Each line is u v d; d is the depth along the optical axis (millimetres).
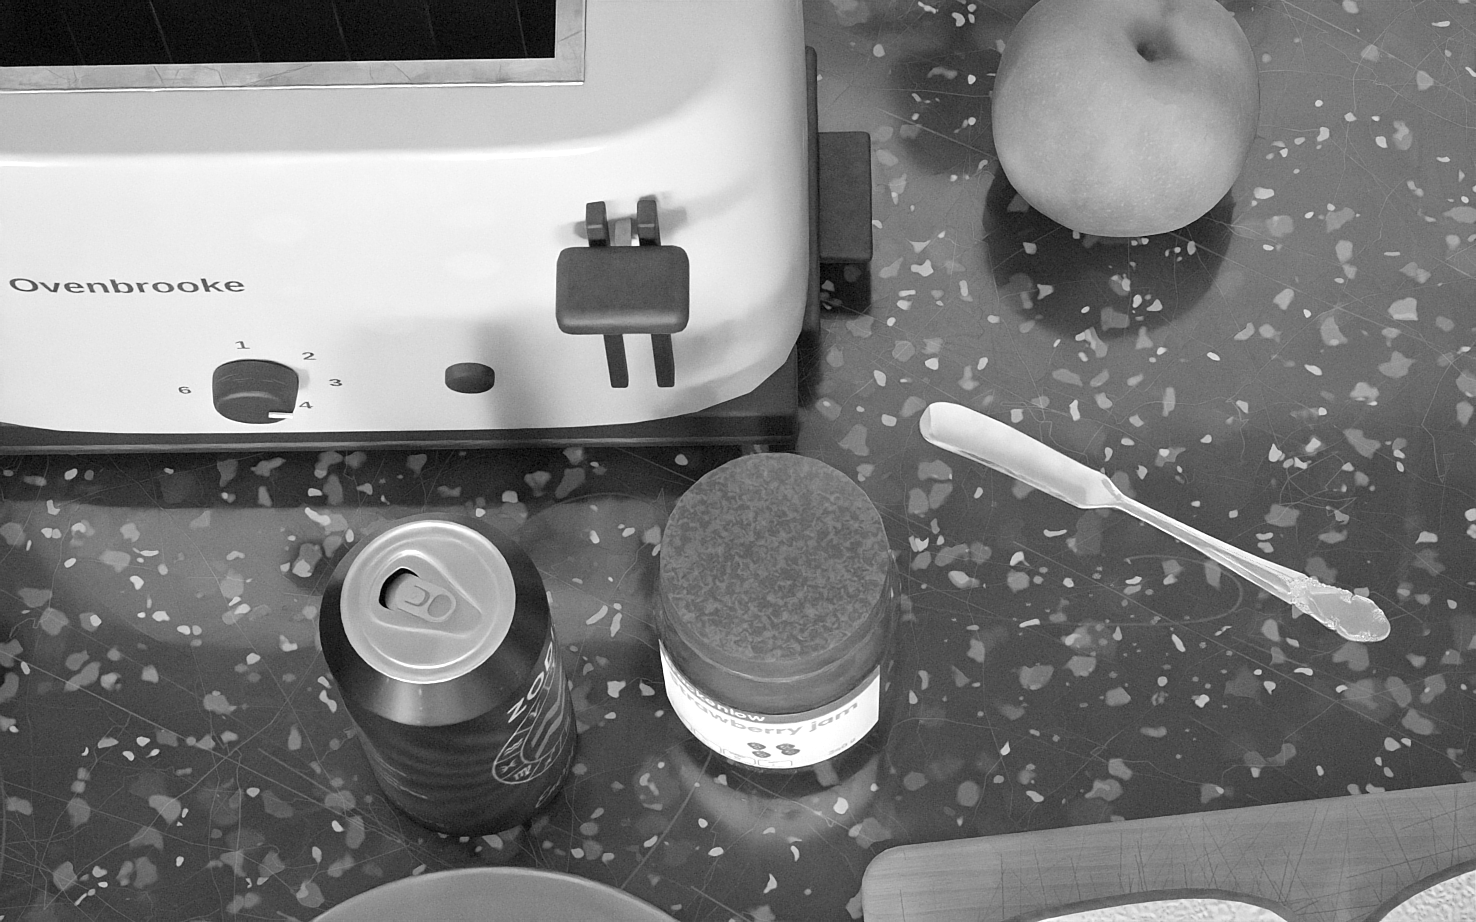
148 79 858
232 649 996
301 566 1005
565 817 973
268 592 1002
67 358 944
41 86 858
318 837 973
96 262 889
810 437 1018
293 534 1009
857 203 1023
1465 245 1037
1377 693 982
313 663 993
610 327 862
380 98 855
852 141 1032
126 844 973
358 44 916
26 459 1021
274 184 857
